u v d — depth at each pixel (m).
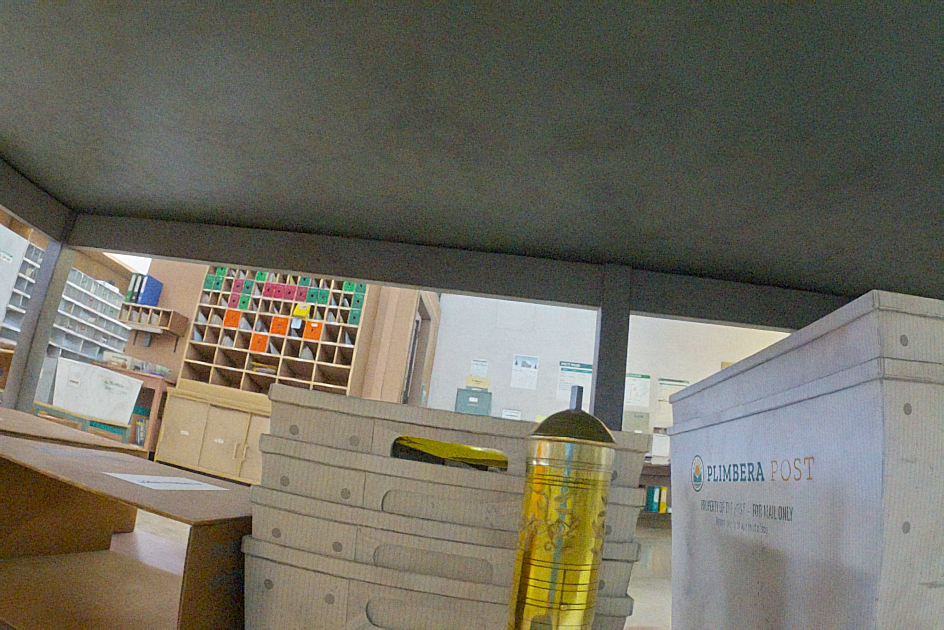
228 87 0.533
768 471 0.447
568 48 0.430
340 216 0.816
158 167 0.725
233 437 4.028
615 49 0.421
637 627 0.689
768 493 0.442
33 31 0.444
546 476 0.304
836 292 0.807
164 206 0.862
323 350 4.339
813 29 0.352
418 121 0.561
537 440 0.317
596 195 0.654
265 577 0.370
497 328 7.088
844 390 0.344
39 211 0.843
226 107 0.569
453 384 6.888
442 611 0.363
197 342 4.302
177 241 0.900
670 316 0.823
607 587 0.359
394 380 4.536
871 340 0.321
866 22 0.329
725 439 0.552
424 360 6.238
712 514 0.563
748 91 0.435
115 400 2.948
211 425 4.064
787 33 0.363
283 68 0.497
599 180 0.621
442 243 0.864
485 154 0.605
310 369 4.367
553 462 0.304
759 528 0.449
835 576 0.320
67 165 0.745
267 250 0.884
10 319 4.521
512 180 0.651
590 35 0.412
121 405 3.012
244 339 4.449
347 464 0.393
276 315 4.341
